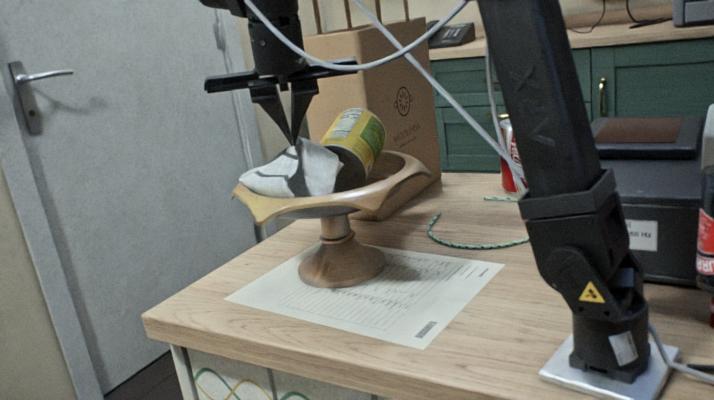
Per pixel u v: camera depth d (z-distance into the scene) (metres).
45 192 1.758
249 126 2.449
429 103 1.101
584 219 0.467
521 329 0.611
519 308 0.651
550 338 0.589
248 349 0.676
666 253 0.637
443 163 2.355
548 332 0.599
